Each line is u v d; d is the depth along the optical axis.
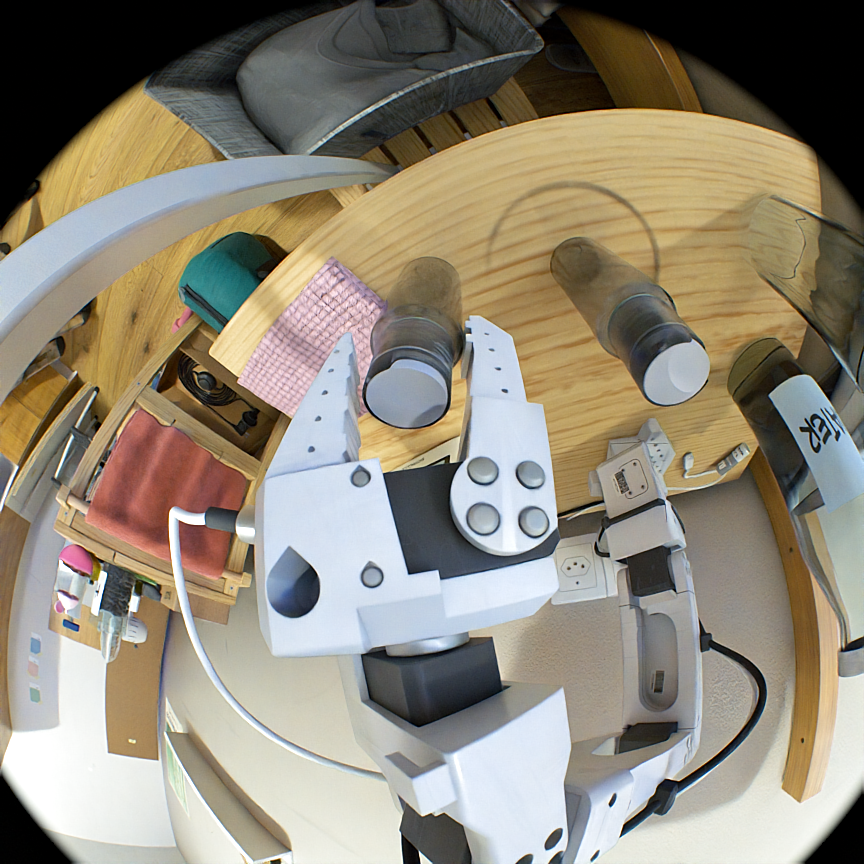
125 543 0.303
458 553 0.058
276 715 0.487
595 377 0.174
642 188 0.058
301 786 0.369
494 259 0.113
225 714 0.580
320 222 0.403
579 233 0.091
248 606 0.718
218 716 0.594
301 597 0.066
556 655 0.316
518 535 0.052
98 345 0.487
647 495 0.169
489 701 0.050
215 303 0.363
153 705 0.879
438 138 0.210
